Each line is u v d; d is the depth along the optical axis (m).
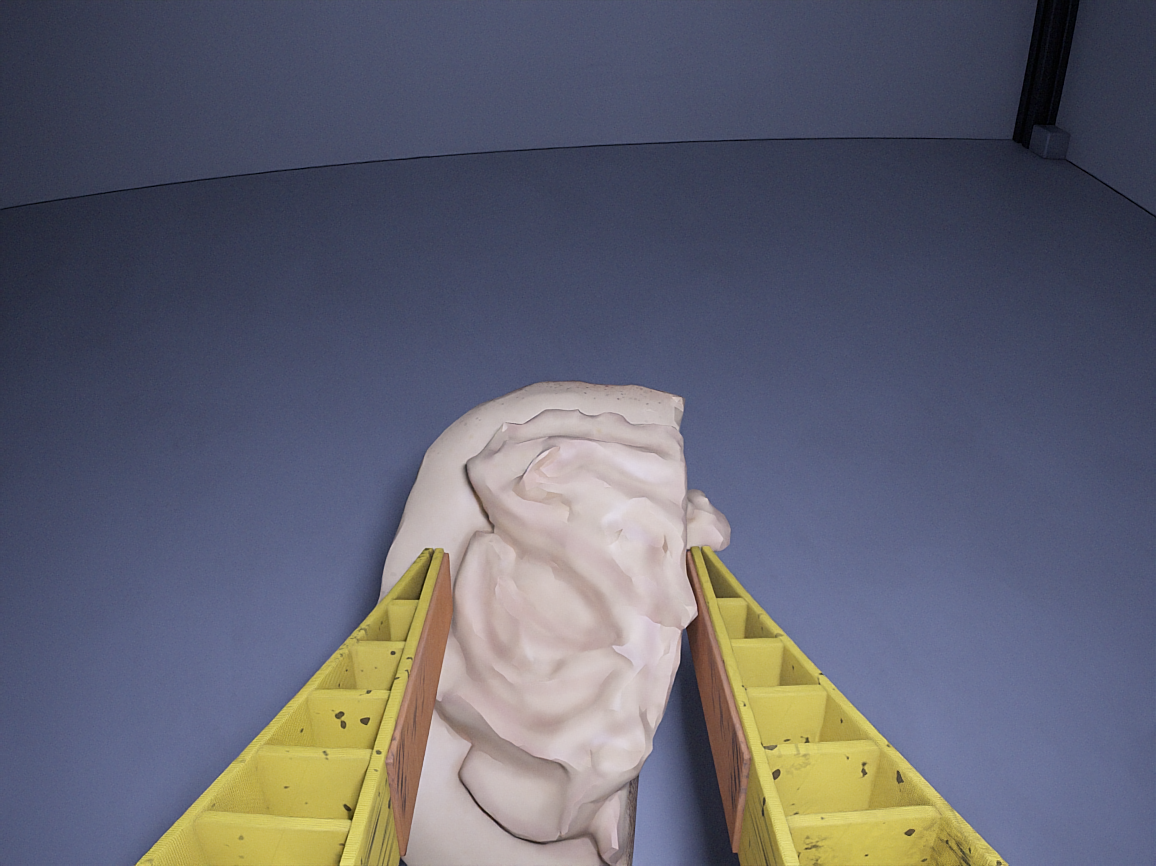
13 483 0.393
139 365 0.481
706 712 0.149
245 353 0.488
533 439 0.180
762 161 0.740
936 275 0.556
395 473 0.396
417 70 0.717
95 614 0.325
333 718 0.129
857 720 0.122
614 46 0.725
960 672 0.296
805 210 0.647
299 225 0.643
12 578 0.340
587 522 0.169
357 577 0.342
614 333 0.496
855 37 0.741
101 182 0.732
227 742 0.278
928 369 0.461
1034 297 0.531
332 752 0.115
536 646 0.169
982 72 0.770
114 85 0.683
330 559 0.351
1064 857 0.235
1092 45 0.701
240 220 0.658
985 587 0.329
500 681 0.168
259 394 0.452
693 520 0.179
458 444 0.199
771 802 0.106
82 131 0.701
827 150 0.768
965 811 0.252
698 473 0.392
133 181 0.737
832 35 0.738
